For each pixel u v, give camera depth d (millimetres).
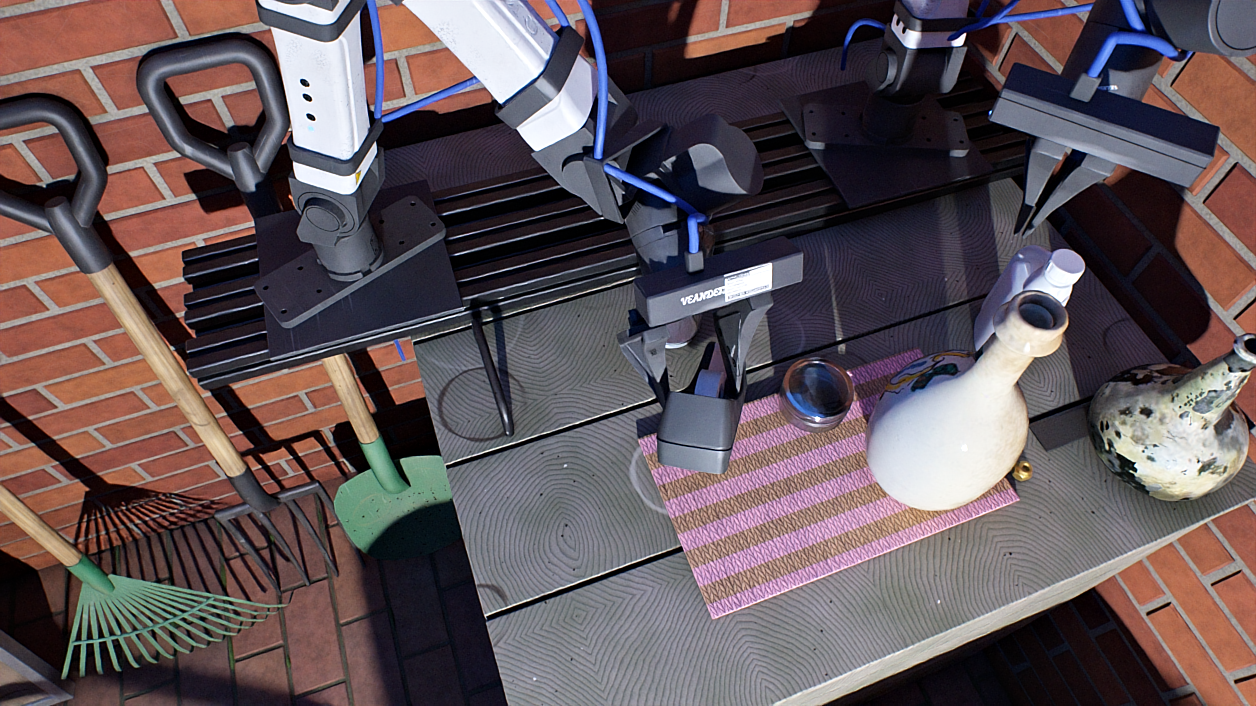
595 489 750
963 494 658
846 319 864
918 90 849
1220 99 752
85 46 785
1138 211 879
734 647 673
